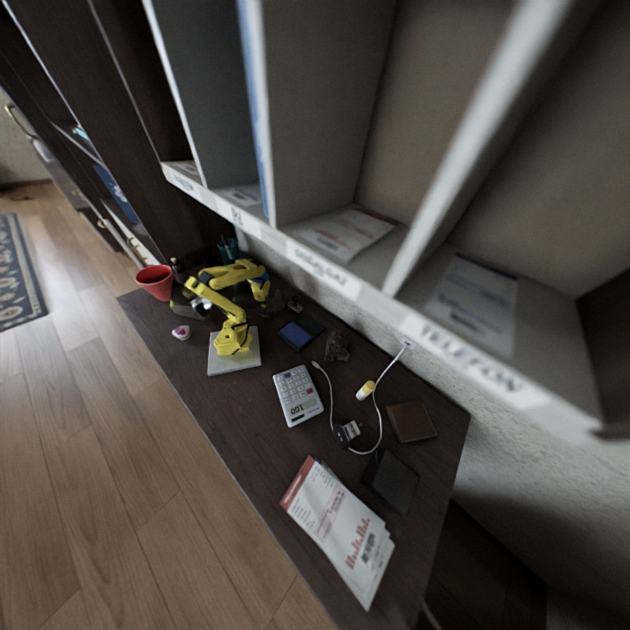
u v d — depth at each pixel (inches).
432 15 8.71
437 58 9.33
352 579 12.31
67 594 26.13
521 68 3.62
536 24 3.28
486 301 9.51
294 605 28.05
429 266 11.15
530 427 17.29
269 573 29.73
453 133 10.42
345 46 8.60
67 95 15.78
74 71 15.40
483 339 7.79
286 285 30.90
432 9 8.62
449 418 20.20
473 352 7.55
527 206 10.10
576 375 7.18
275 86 7.51
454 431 19.40
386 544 13.69
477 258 12.63
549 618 28.05
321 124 10.01
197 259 32.66
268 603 27.89
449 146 10.81
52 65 14.58
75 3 13.85
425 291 9.49
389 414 19.45
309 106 8.99
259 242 31.39
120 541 29.88
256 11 6.02
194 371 20.18
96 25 14.95
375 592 12.24
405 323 9.03
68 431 37.94
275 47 6.80
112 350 49.85
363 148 13.61
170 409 42.79
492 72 3.87
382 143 12.83
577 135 8.00
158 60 14.46
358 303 10.47
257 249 33.17
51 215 87.49
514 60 3.63
